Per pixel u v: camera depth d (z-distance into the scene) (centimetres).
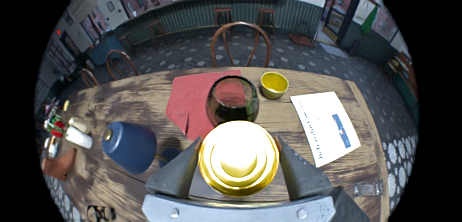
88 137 37.2
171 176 7.9
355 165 26.4
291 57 177.4
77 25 134.2
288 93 44.5
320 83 46.5
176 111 44.0
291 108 41.0
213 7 195.4
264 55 181.3
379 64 187.9
